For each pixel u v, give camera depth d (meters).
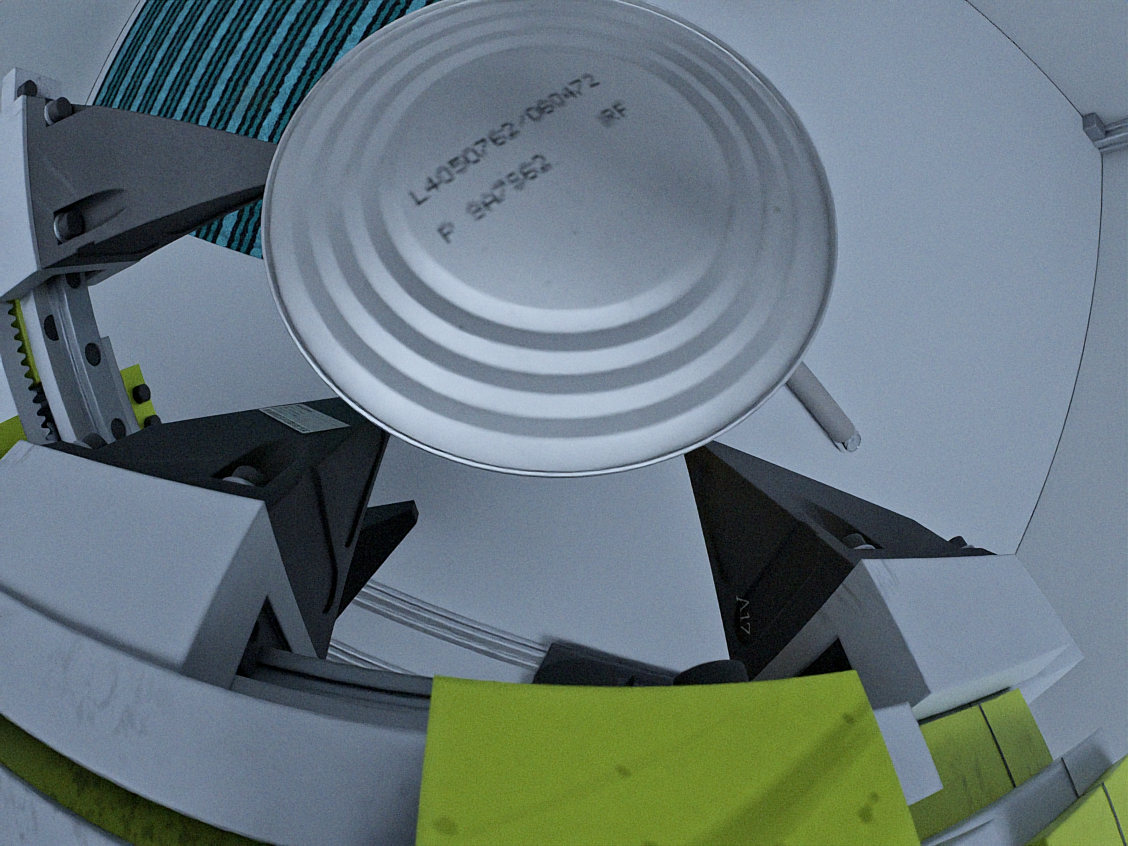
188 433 0.058
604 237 0.053
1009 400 0.388
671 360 0.052
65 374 0.076
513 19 0.056
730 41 0.334
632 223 0.053
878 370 0.381
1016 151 0.345
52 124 0.050
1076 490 0.354
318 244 0.050
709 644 0.418
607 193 0.054
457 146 0.053
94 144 0.058
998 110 0.338
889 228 0.362
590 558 0.401
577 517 0.396
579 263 0.052
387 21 0.322
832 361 0.379
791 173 0.057
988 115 0.339
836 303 0.372
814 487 0.088
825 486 0.090
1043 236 0.360
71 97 0.288
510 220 0.052
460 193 0.052
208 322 0.364
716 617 0.413
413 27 0.055
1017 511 0.409
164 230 0.080
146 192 0.067
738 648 0.078
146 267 0.353
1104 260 0.351
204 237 0.348
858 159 0.352
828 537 0.063
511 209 0.052
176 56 0.313
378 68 0.054
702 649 0.419
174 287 0.358
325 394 0.376
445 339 0.050
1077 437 0.370
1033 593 0.051
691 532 0.400
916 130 0.346
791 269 0.055
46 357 0.070
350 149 0.052
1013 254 0.364
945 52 0.328
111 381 0.087
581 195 0.053
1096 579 0.290
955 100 0.338
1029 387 0.387
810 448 0.391
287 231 0.050
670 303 0.053
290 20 0.316
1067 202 0.353
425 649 0.414
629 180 0.054
